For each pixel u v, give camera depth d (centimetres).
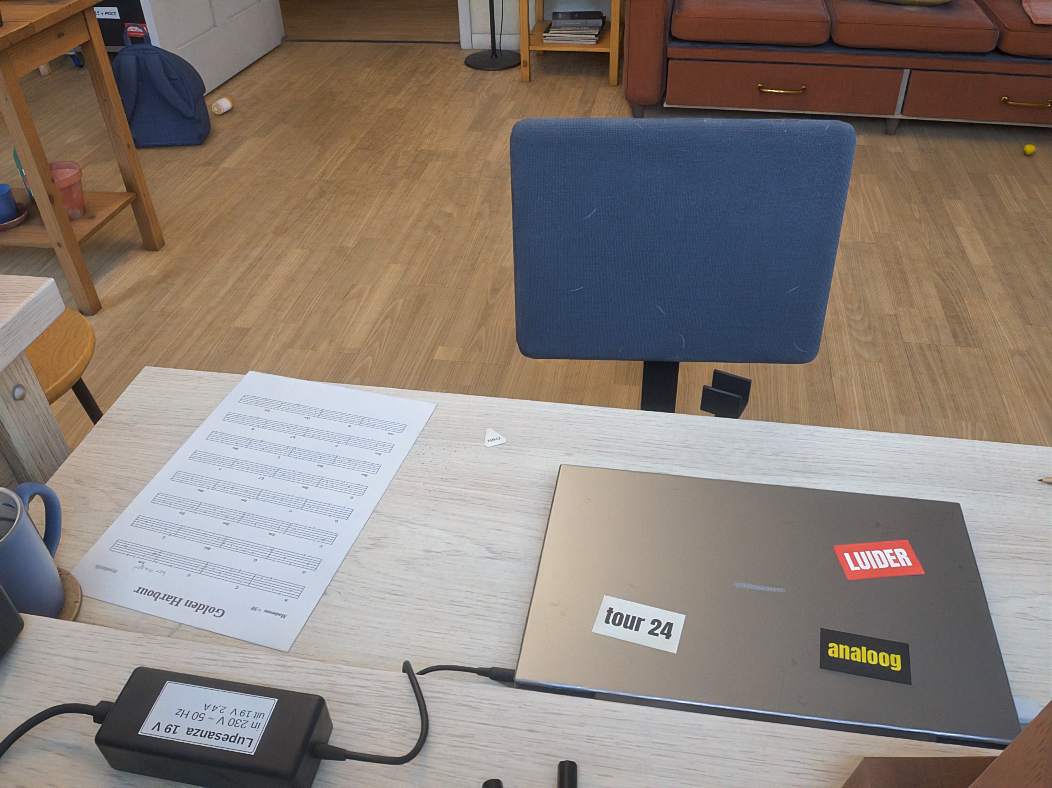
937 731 54.2
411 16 468.5
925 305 232.2
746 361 113.6
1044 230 263.8
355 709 45.1
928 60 300.5
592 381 209.8
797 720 55.3
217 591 67.2
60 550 71.0
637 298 109.2
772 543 67.0
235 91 381.8
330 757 41.3
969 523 70.7
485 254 259.7
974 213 273.4
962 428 192.8
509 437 80.7
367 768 42.5
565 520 69.5
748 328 110.4
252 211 287.0
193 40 364.0
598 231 104.7
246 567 69.1
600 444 79.6
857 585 63.6
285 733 40.9
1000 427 192.6
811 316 108.8
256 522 72.9
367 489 75.7
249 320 235.1
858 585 63.6
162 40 343.2
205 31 372.9
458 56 410.3
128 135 246.8
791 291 107.1
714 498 71.0
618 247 105.6
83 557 70.2
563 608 62.8
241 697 42.4
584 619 62.0
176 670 47.2
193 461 79.1
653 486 72.3
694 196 101.4
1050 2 301.1
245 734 40.8
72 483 77.3
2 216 238.0
